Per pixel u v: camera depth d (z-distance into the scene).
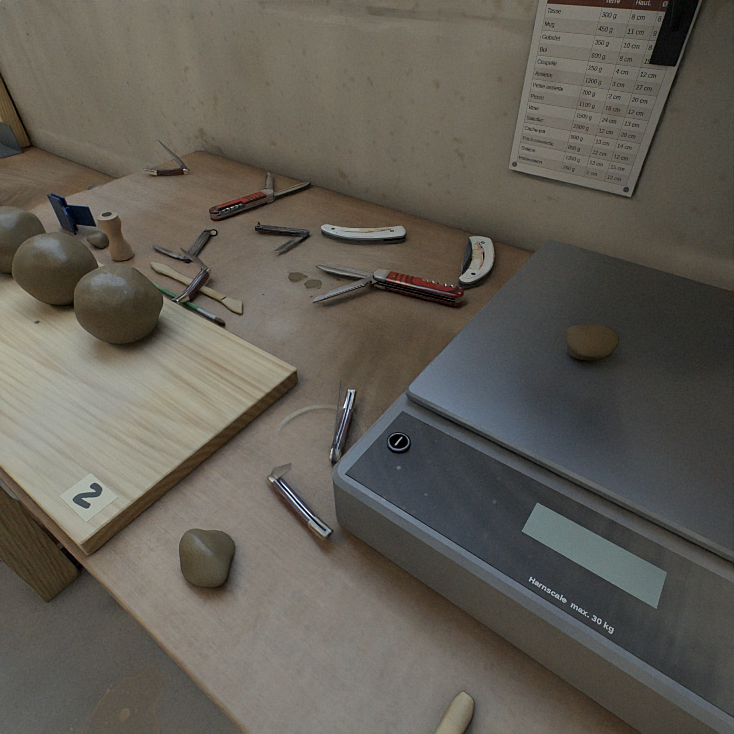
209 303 0.576
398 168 0.719
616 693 0.255
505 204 0.654
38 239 0.506
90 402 0.433
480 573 0.275
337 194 0.804
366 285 0.602
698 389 0.361
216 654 0.300
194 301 0.579
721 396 0.356
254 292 0.592
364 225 0.721
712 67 0.456
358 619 0.314
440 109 0.633
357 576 0.335
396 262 0.643
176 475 0.386
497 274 0.619
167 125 0.993
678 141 0.502
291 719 0.275
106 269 0.464
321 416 0.443
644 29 0.466
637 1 0.458
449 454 0.332
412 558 0.312
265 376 0.457
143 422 0.415
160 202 0.785
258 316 0.556
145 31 0.880
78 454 0.391
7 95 1.313
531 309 0.436
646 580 0.268
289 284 0.605
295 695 0.284
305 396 0.462
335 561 0.343
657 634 0.248
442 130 0.647
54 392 0.443
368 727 0.272
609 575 0.270
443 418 0.357
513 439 0.327
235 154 0.918
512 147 0.600
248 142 0.878
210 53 0.816
